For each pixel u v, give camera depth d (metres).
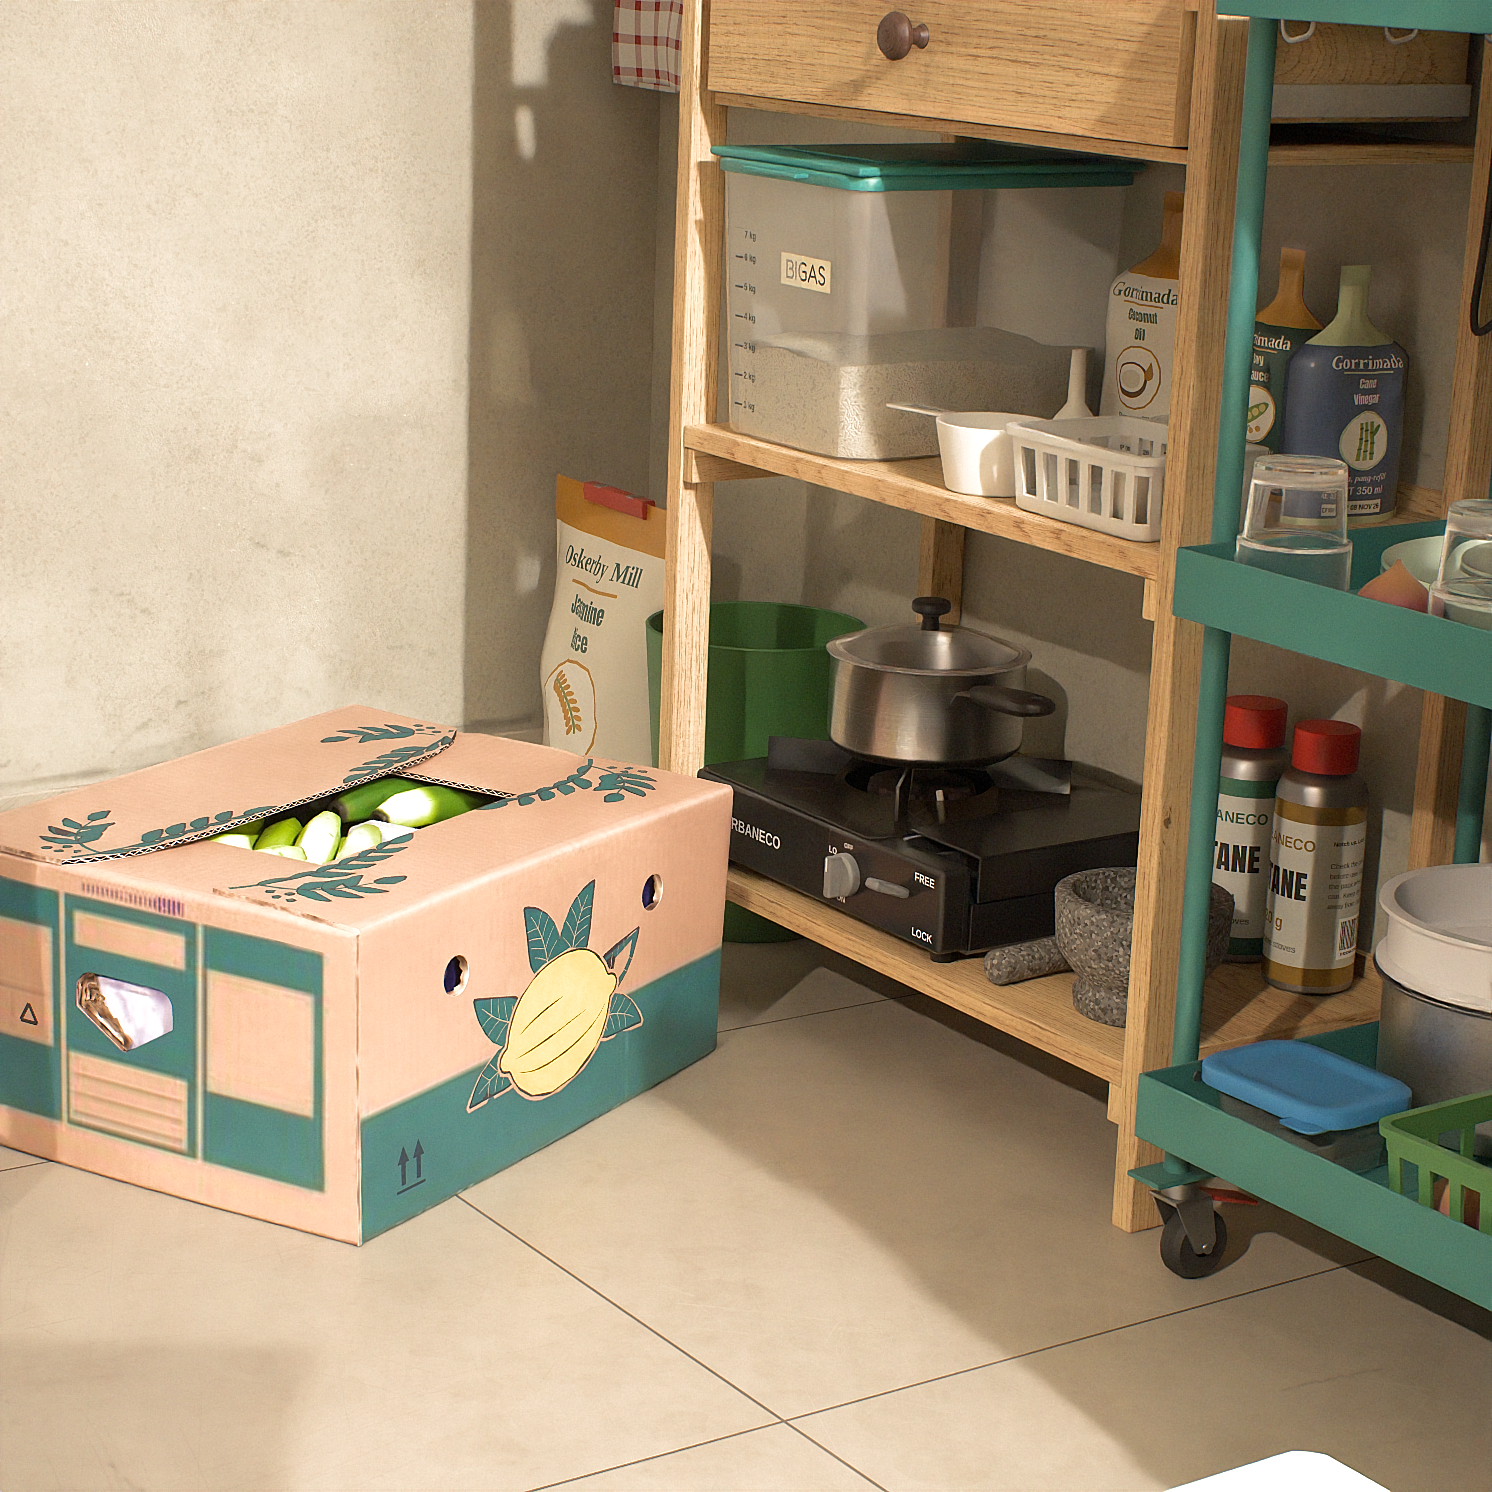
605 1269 2.177
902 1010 2.711
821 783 2.638
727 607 2.968
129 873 2.247
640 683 2.994
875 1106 2.492
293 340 2.977
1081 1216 2.296
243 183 2.913
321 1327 2.073
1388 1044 2.142
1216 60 2.066
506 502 3.145
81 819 2.354
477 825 2.384
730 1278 2.171
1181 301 2.116
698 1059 2.578
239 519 2.988
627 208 3.146
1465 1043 2.080
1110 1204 2.320
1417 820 2.358
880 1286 2.167
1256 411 2.388
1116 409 2.508
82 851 2.279
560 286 3.124
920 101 2.323
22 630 2.892
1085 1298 2.161
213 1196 2.248
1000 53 2.243
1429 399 2.351
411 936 2.198
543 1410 1.971
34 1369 2.000
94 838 2.310
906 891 2.448
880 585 2.931
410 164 3.003
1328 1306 2.163
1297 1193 2.008
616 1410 1.975
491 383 3.105
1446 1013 2.085
